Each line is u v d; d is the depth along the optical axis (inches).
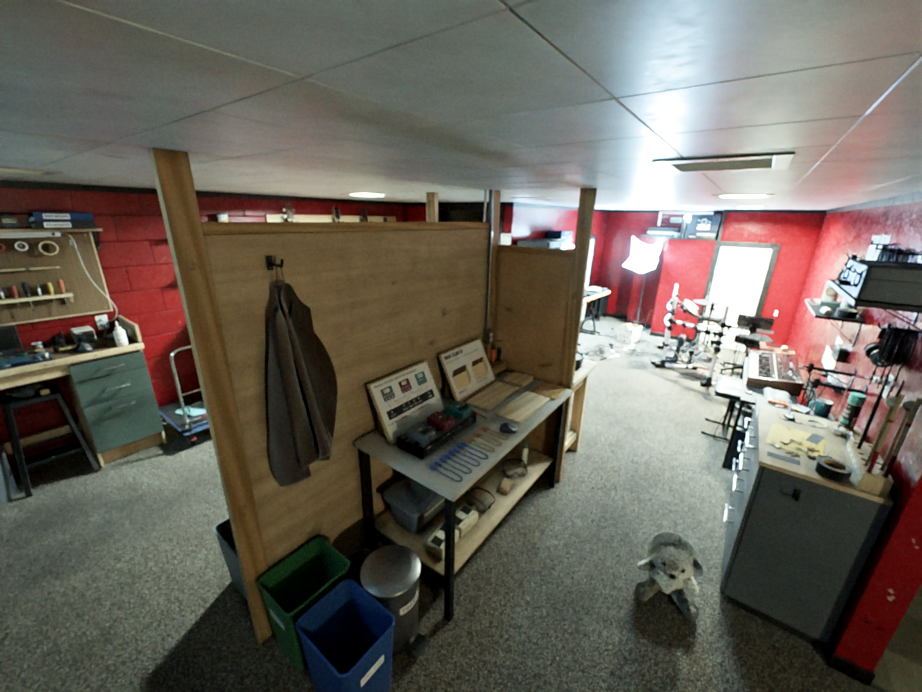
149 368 133.09
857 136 29.89
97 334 120.32
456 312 95.18
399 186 92.54
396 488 82.64
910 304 53.01
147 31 14.61
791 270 203.19
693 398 165.46
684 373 192.30
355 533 82.25
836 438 74.82
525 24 13.59
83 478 108.84
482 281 101.72
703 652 68.17
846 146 33.75
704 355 207.49
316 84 20.23
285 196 158.16
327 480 72.88
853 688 63.34
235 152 44.52
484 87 20.25
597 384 177.47
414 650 66.04
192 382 144.88
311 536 72.57
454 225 87.11
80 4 12.82
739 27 13.47
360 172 63.04
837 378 93.59
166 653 66.32
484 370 101.77
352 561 78.53
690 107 23.09
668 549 74.51
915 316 67.44
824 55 15.54
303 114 26.52
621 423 144.02
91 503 99.68
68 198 109.26
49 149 45.03
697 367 195.91
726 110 23.56
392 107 24.33
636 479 113.17
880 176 54.17
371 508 80.84
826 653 67.87
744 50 15.26
